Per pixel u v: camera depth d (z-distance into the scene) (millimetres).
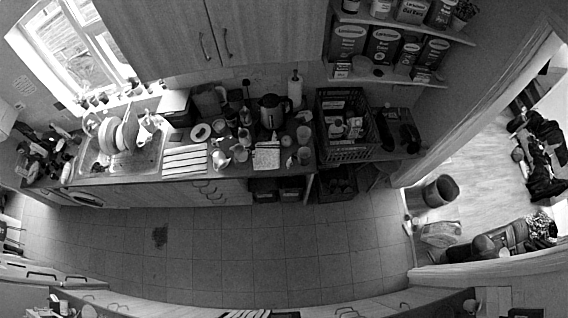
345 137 1485
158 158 1313
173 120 1311
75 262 1781
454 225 1488
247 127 1389
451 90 1116
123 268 1807
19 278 635
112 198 1662
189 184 1408
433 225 1706
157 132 1413
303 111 1376
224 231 1997
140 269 1815
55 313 780
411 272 1678
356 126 1318
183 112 1232
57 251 1814
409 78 1103
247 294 1745
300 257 1881
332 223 2004
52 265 1709
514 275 590
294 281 1790
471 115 963
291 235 1970
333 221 2012
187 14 614
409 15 718
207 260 1878
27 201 2116
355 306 1367
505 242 1279
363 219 2006
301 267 1842
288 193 1810
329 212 2050
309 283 1777
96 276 1738
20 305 550
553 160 1676
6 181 1156
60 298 858
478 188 2063
